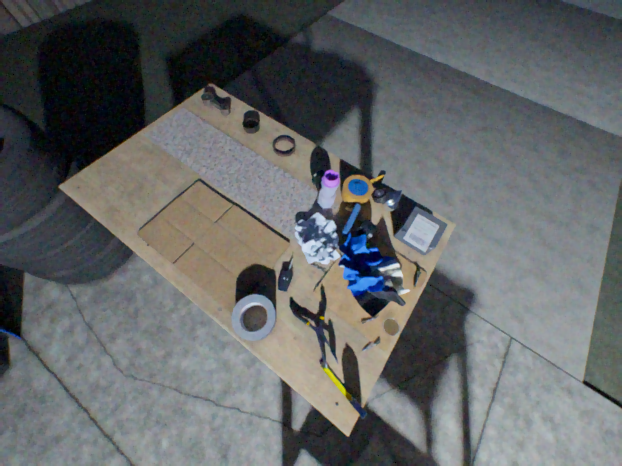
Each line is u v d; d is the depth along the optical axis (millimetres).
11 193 929
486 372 1405
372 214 888
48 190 1040
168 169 934
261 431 1246
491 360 1432
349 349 696
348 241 807
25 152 956
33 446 1189
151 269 1571
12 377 1300
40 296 1475
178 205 861
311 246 783
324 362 659
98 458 1179
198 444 1214
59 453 1181
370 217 883
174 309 1475
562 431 1304
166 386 1310
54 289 1495
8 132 978
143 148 971
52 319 1425
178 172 930
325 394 648
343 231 804
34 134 1012
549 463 1246
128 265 1576
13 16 2493
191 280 759
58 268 1291
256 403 1294
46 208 1065
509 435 1286
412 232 779
